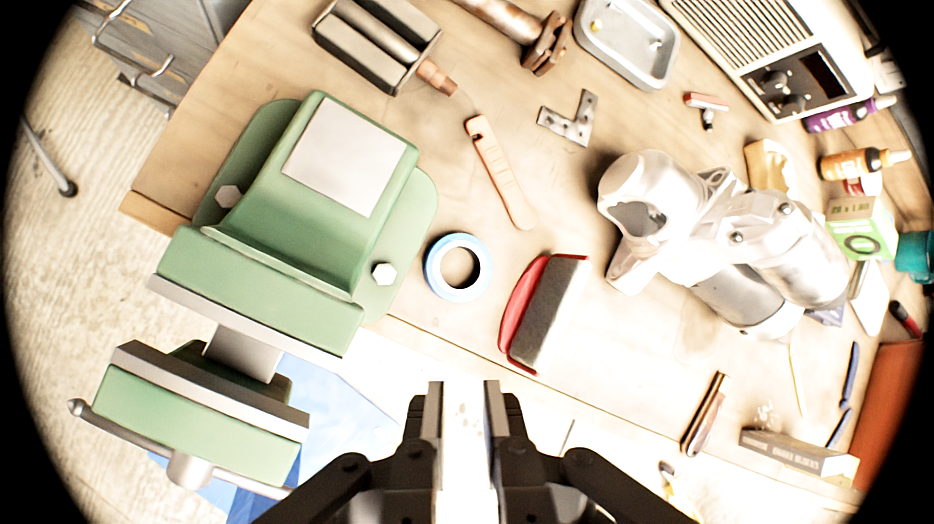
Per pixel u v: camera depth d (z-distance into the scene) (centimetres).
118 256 99.3
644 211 42.8
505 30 37.6
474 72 38.1
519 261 39.0
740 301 39.3
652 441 43.8
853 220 52.7
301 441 19.5
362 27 33.1
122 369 17.0
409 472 11.0
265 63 31.9
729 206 32.8
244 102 31.3
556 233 40.5
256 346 25.3
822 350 56.2
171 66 53.3
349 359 119.0
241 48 31.2
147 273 101.7
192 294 18.2
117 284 98.9
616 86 43.8
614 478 10.6
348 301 20.9
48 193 92.8
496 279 38.1
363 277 32.5
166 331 102.8
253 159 30.1
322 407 114.7
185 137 29.7
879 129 56.0
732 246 32.3
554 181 40.6
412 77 36.1
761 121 52.6
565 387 40.2
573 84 41.9
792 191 45.7
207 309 18.4
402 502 9.3
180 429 17.7
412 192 34.1
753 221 30.9
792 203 29.2
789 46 40.9
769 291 38.8
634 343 43.3
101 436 95.1
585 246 41.6
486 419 14.0
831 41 37.3
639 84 43.6
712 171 36.5
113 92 99.4
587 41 40.8
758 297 38.9
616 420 42.2
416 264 35.5
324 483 10.5
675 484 147.7
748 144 51.2
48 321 91.8
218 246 18.6
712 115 47.3
